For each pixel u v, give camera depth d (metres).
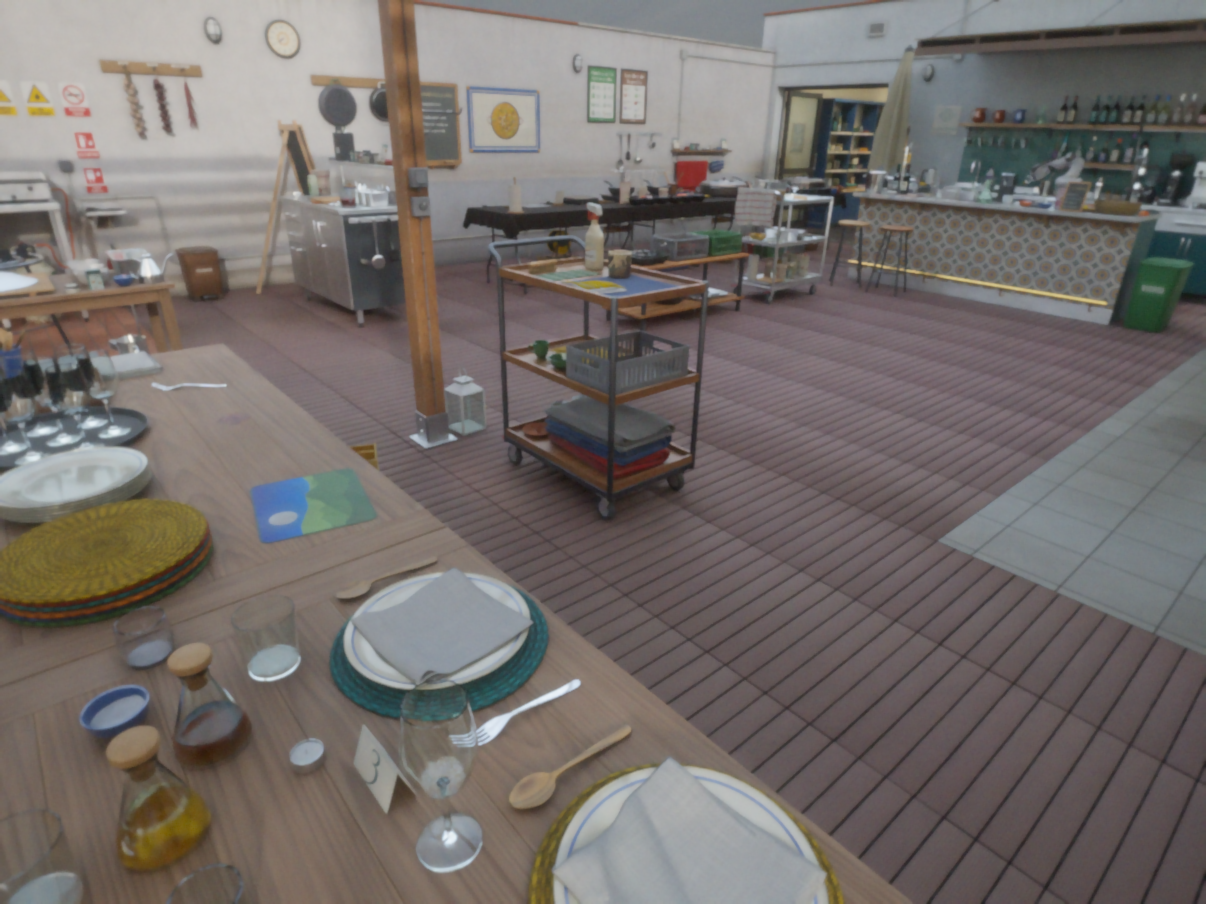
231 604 1.120
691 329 5.678
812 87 10.354
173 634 1.051
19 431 1.713
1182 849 1.568
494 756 0.859
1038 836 1.594
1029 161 8.310
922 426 3.871
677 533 2.783
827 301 6.767
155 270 3.389
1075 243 6.174
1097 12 7.468
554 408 3.079
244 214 6.562
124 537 1.205
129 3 5.528
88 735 0.873
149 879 0.707
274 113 6.450
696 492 3.104
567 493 3.071
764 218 6.260
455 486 3.109
